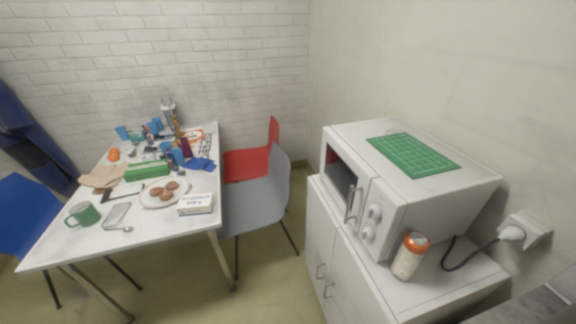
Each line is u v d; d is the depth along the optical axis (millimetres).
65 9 1288
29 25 1280
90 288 1028
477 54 630
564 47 468
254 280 1473
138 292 1417
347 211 692
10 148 1466
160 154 1340
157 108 1734
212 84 1757
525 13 517
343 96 1421
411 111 902
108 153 1467
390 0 902
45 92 1472
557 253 541
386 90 1022
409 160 658
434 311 587
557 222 530
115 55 1474
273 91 1939
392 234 584
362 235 641
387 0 917
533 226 546
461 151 729
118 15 1369
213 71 1706
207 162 1330
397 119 915
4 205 1122
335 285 925
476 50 631
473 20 624
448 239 741
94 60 1456
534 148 547
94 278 1496
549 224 545
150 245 1704
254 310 1325
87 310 1334
